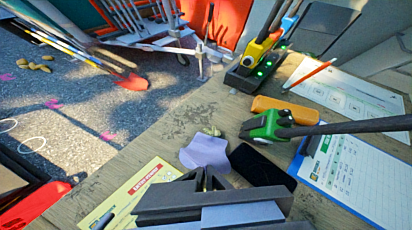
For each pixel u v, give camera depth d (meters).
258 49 0.170
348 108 0.301
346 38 0.888
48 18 0.649
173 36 0.902
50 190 0.625
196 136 0.189
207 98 0.261
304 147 0.222
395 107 0.328
